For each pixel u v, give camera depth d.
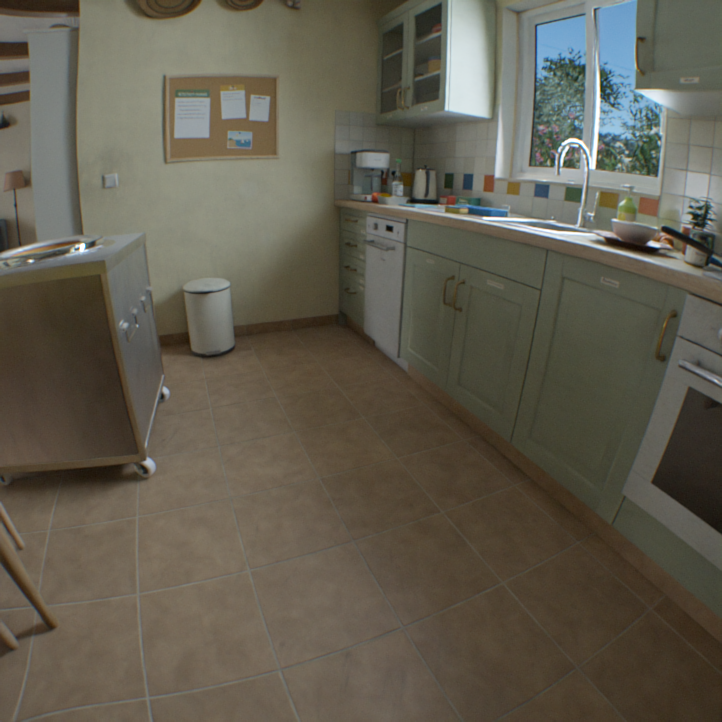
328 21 2.234
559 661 0.853
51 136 1.909
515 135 2.094
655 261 0.900
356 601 1.055
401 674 0.857
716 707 0.665
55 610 0.896
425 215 1.783
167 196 2.325
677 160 1.205
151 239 2.385
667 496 0.907
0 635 0.714
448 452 1.698
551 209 1.842
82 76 1.809
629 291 1.001
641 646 0.844
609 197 1.535
